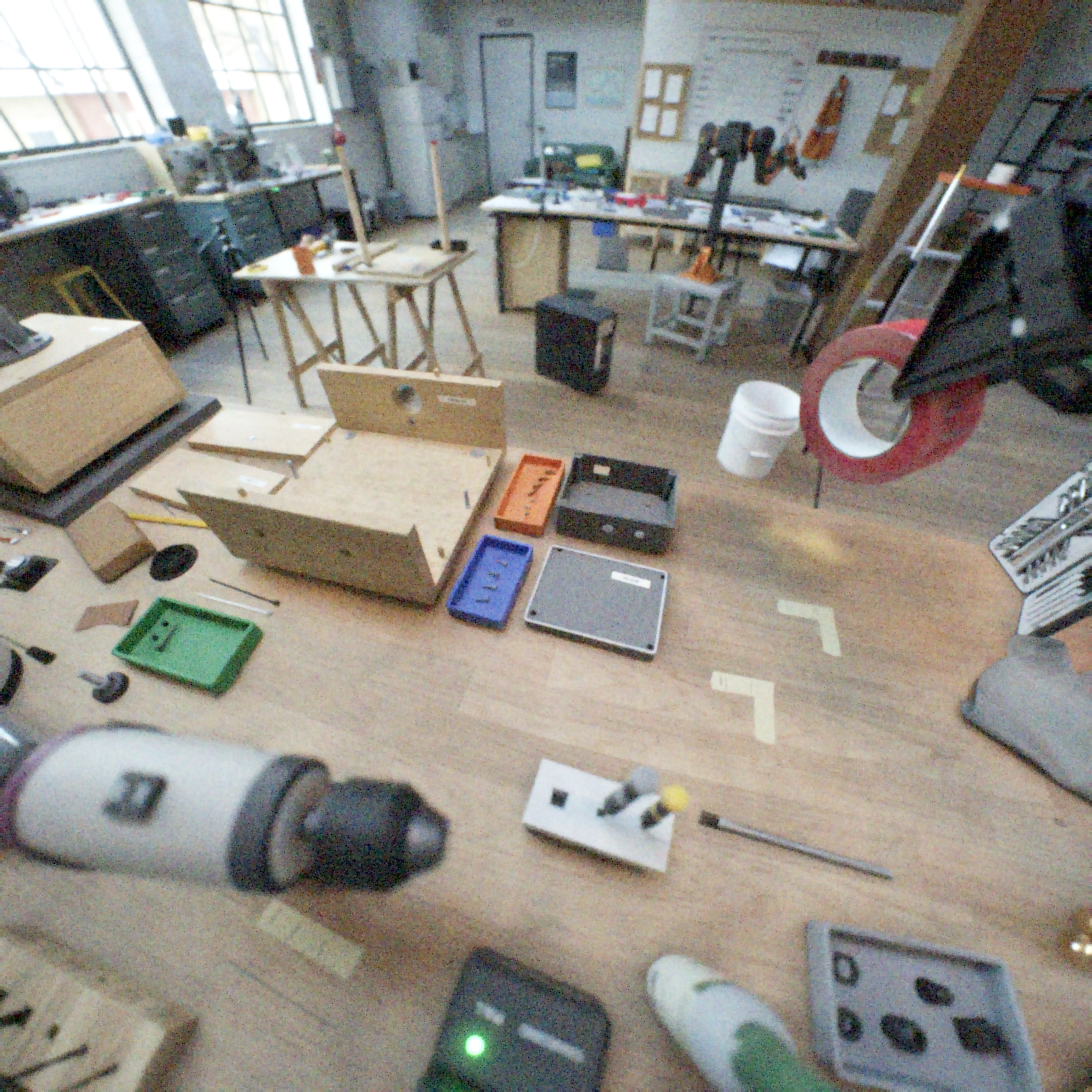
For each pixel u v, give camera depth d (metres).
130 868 0.136
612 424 2.191
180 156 2.837
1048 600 0.388
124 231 2.314
